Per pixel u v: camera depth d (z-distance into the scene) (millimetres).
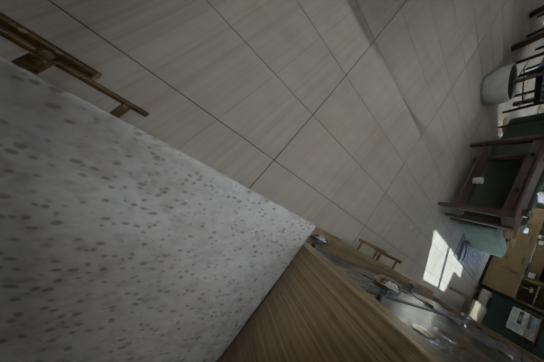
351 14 904
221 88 663
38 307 98
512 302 3724
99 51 516
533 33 2440
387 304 215
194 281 132
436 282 2389
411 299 394
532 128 2152
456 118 1777
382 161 1252
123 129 100
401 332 86
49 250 96
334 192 1055
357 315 103
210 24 621
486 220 1757
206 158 676
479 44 1749
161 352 130
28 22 465
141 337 122
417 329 174
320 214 1028
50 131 90
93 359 113
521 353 600
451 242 2419
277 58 748
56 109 89
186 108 622
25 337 99
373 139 1158
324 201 1026
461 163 2076
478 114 2079
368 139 1132
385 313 102
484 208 1582
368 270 484
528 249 3707
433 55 1356
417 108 1368
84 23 499
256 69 713
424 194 1705
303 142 881
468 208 1673
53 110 89
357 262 452
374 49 1024
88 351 111
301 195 932
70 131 92
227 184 131
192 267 129
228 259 142
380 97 1122
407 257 1759
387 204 1387
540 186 1896
